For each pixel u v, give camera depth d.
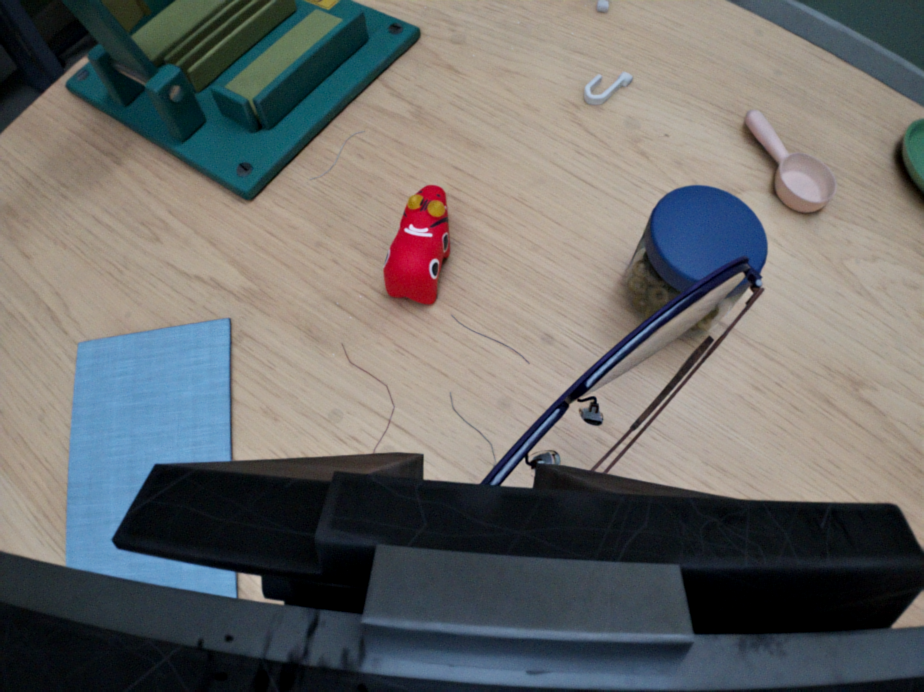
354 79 0.441
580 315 0.375
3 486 0.341
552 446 0.345
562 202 0.407
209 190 0.420
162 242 0.405
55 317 0.386
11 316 0.387
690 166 0.418
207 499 0.053
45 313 0.387
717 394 0.354
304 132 0.423
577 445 0.345
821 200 0.384
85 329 0.381
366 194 0.414
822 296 0.377
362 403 0.358
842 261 0.387
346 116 0.442
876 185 0.412
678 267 0.308
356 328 0.376
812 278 0.382
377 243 0.399
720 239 0.314
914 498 0.324
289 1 0.461
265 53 0.440
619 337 0.369
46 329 0.382
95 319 0.384
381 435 0.350
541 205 0.407
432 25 0.479
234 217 0.410
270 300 0.385
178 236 0.406
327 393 0.360
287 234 0.403
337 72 0.444
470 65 0.459
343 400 0.359
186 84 0.393
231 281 0.391
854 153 0.423
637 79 0.451
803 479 0.333
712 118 0.435
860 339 0.365
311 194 0.415
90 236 0.410
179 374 0.364
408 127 0.436
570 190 0.411
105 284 0.394
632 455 0.342
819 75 0.456
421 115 0.440
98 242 0.407
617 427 0.348
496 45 0.468
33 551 0.326
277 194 0.416
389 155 0.426
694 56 0.462
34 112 0.465
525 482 0.338
